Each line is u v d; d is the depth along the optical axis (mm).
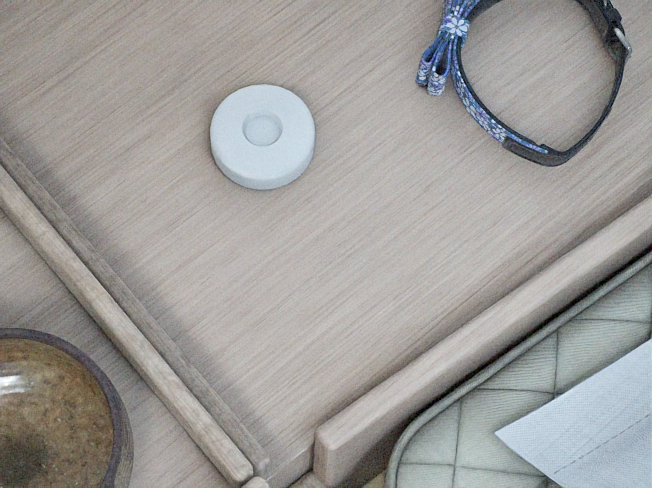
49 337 810
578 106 991
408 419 939
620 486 830
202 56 999
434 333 936
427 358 895
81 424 841
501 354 956
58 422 843
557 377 920
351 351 931
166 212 961
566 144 981
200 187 967
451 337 901
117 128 980
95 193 964
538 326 958
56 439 841
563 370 921
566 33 1009
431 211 964
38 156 972
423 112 988
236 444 875
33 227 875
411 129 983
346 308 941
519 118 987
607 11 989
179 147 976
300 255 952
